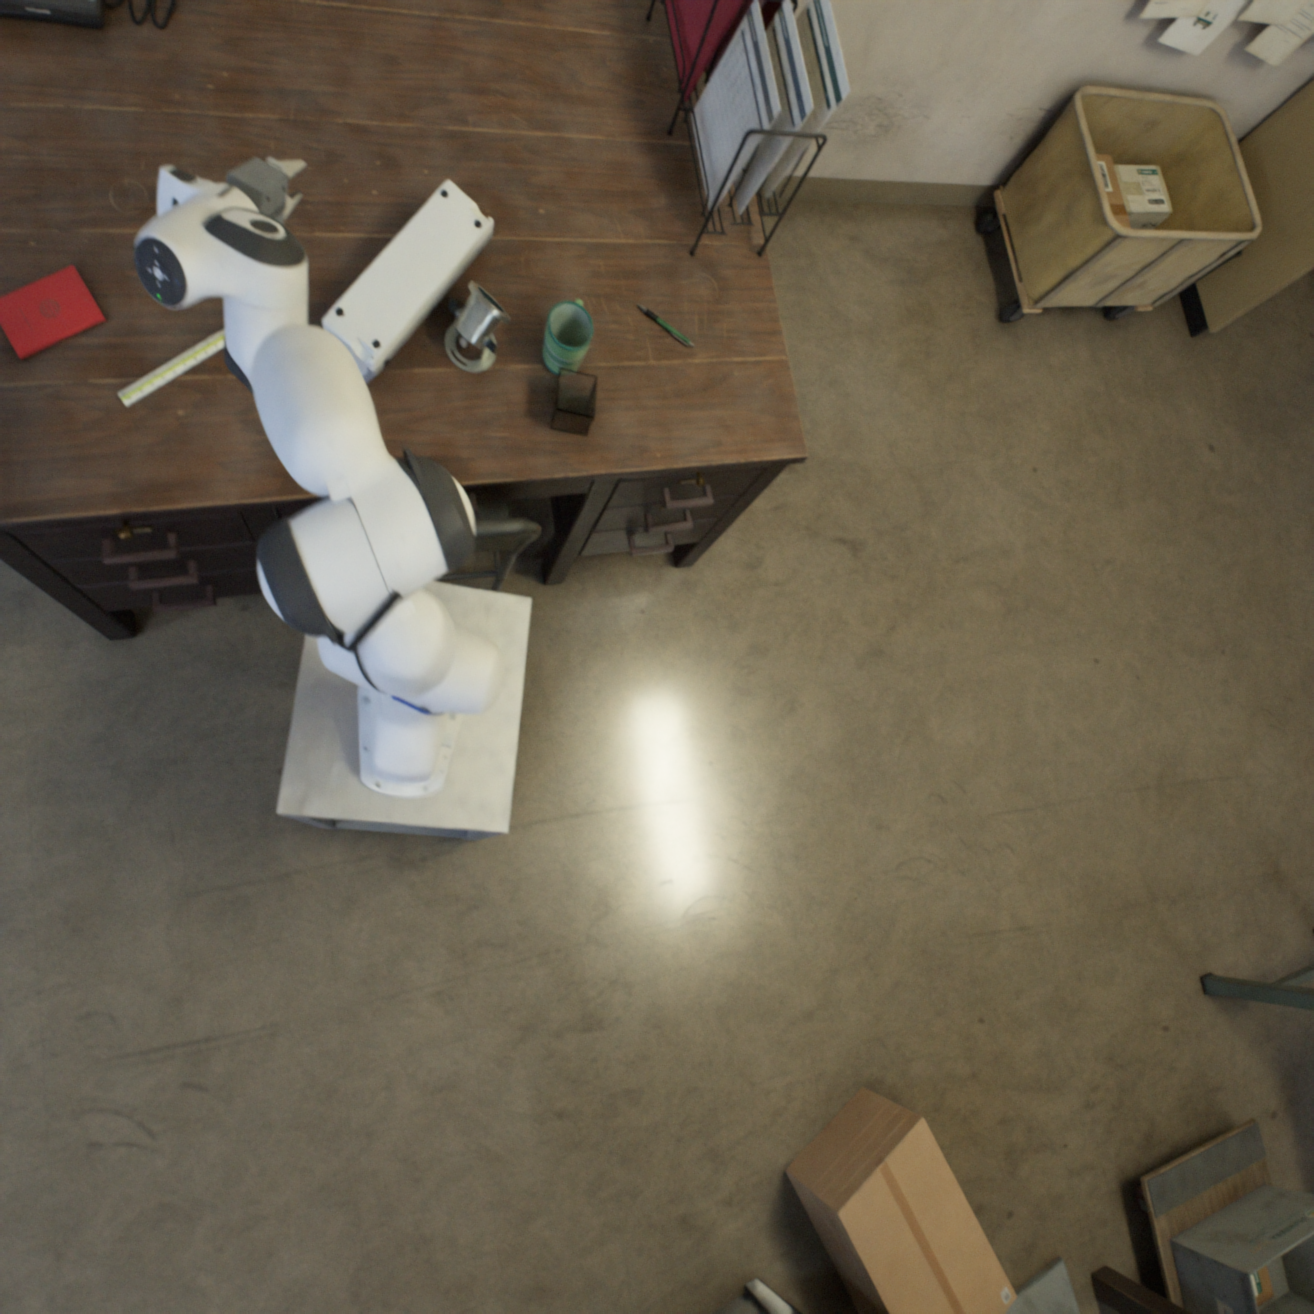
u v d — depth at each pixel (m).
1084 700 2.918
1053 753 2.829
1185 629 3.140
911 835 2.592
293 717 1.407
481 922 2.142
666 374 1.754
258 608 2.128
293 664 2.127
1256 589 3.306
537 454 1.624
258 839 2.021
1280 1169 2.775
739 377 1.810
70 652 1.976
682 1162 2.178
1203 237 2.741
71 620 1.990
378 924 2.066
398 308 1.496
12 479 1.330
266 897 2.001
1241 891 2.965
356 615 0.845
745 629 2.556
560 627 2.370
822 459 2.776
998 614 2.876
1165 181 3.142
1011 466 3.033
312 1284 1.872
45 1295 1.715
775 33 1.611
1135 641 3.049
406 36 1.721
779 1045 2.324
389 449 1.534
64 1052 1.815
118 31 1.532
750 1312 2.069
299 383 0.806
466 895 2.144
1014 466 3.037
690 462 1.729
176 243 0.940
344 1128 1.954
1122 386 3.301
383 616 0.858
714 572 2.562
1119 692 2.975
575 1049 2.152
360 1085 1.983
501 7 1.810
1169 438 3.325
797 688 2.571
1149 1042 2.713
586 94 1.834
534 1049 2.121
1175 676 3.075
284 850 2.034
